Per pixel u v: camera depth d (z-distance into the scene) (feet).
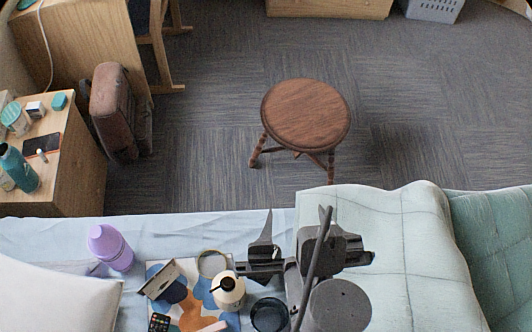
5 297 2.010
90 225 3.111
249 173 5.886
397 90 6.789
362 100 6.626
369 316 1.138
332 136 4.840
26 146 3.717
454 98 6.824
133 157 5.668
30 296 2.106
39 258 2.947
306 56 7.009
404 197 3.198
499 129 6.594
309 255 1.272
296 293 1.415
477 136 6.469
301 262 1.279
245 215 3.240
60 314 2.121
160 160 5.904
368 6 7.136
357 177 5.954
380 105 6.605
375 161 6.098
